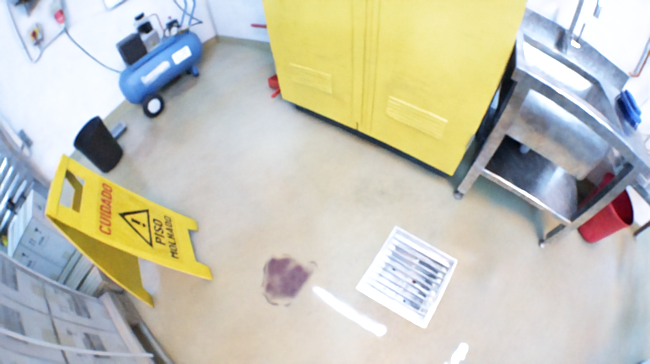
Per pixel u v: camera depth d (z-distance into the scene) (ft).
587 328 1.716
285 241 2.900
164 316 2.338
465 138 2.371
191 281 2.618
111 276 1.668
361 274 2.636
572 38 1.538
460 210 2.989
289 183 3.365
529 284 2.311
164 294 2.502
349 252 2.789
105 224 1.496
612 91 1.423
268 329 2.320
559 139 1.607
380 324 2.309
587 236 2.384
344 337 2.255
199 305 2.452
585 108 1.168
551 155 1.770
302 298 2.513
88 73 3.484
